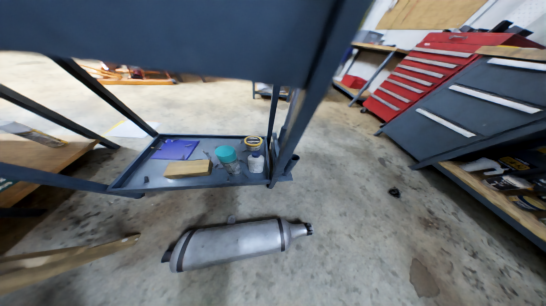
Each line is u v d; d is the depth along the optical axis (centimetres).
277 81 14.9
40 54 10.4
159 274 40.6
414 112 100.3
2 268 23.1
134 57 11.3
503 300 50.5
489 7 100.9
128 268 40.4
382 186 84.6
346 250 54.1
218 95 145.1
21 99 42.2
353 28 10.7
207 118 108.2
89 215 48.4
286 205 64.1
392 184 87.5
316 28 11.0
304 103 17.5
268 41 11.4
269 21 10.2
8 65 117.0
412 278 50.8
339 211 66.5
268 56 12.5
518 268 60.5
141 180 48.7
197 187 50.8
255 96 161.2
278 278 44.5
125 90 119.2
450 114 81.7
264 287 42.3
